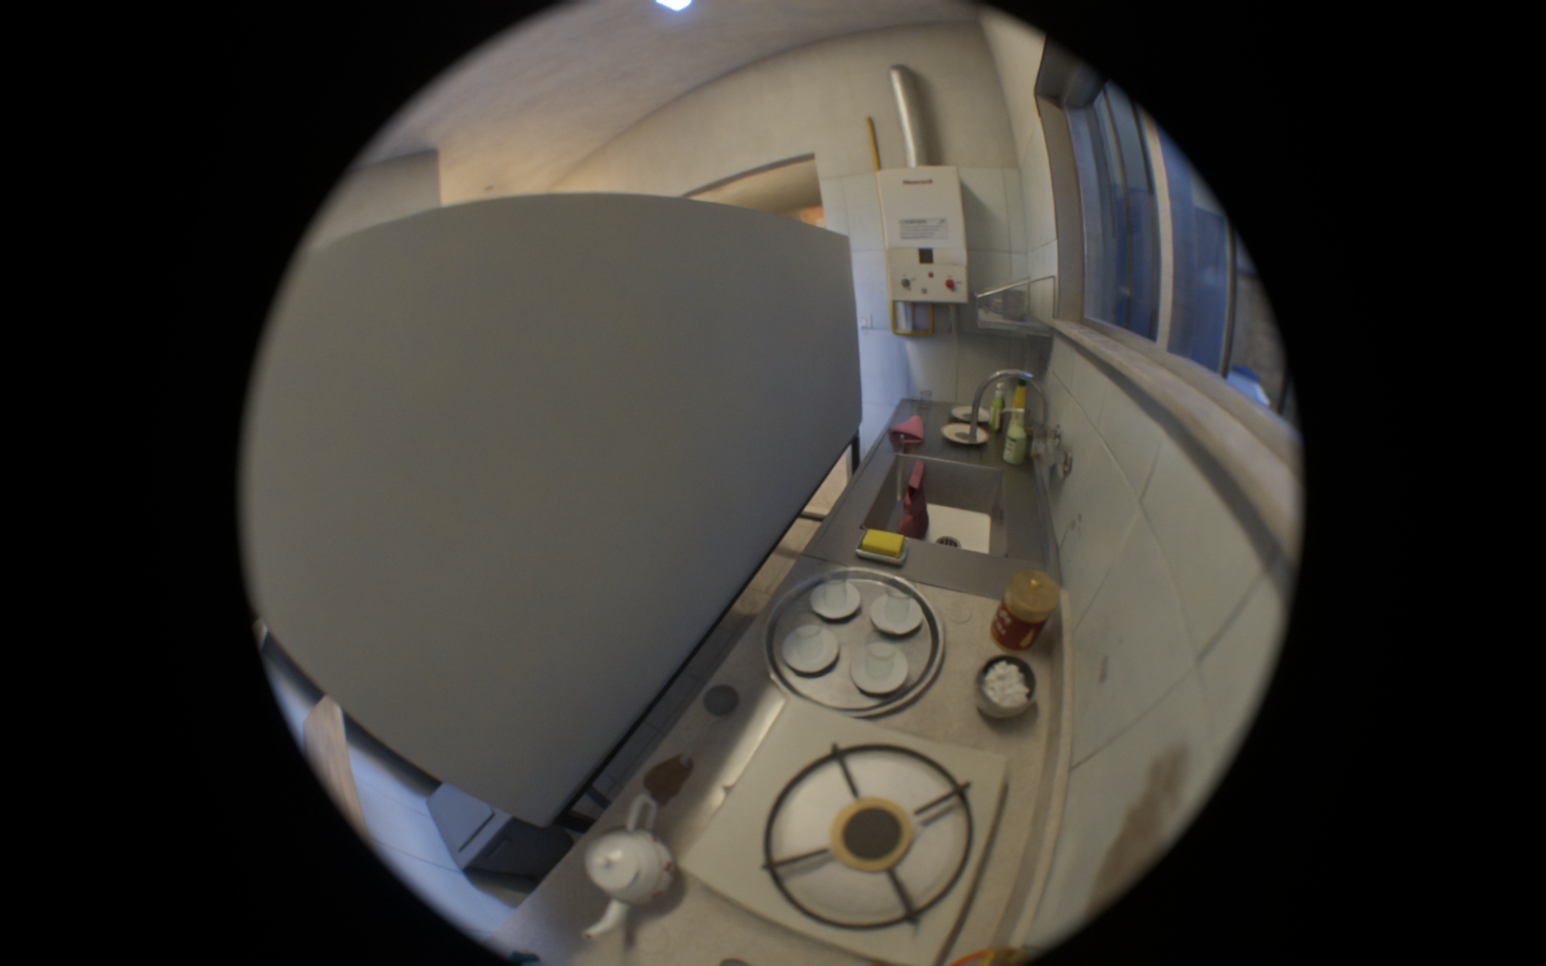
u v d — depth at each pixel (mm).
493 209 245
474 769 289
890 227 1177
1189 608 169
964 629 587
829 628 651
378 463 212
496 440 335
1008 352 1363
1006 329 872
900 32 624
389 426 218
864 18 584
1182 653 160
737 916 242
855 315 1392
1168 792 93
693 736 493
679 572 668
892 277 1299
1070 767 279
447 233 211
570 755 446
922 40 618
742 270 684
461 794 586
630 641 568
